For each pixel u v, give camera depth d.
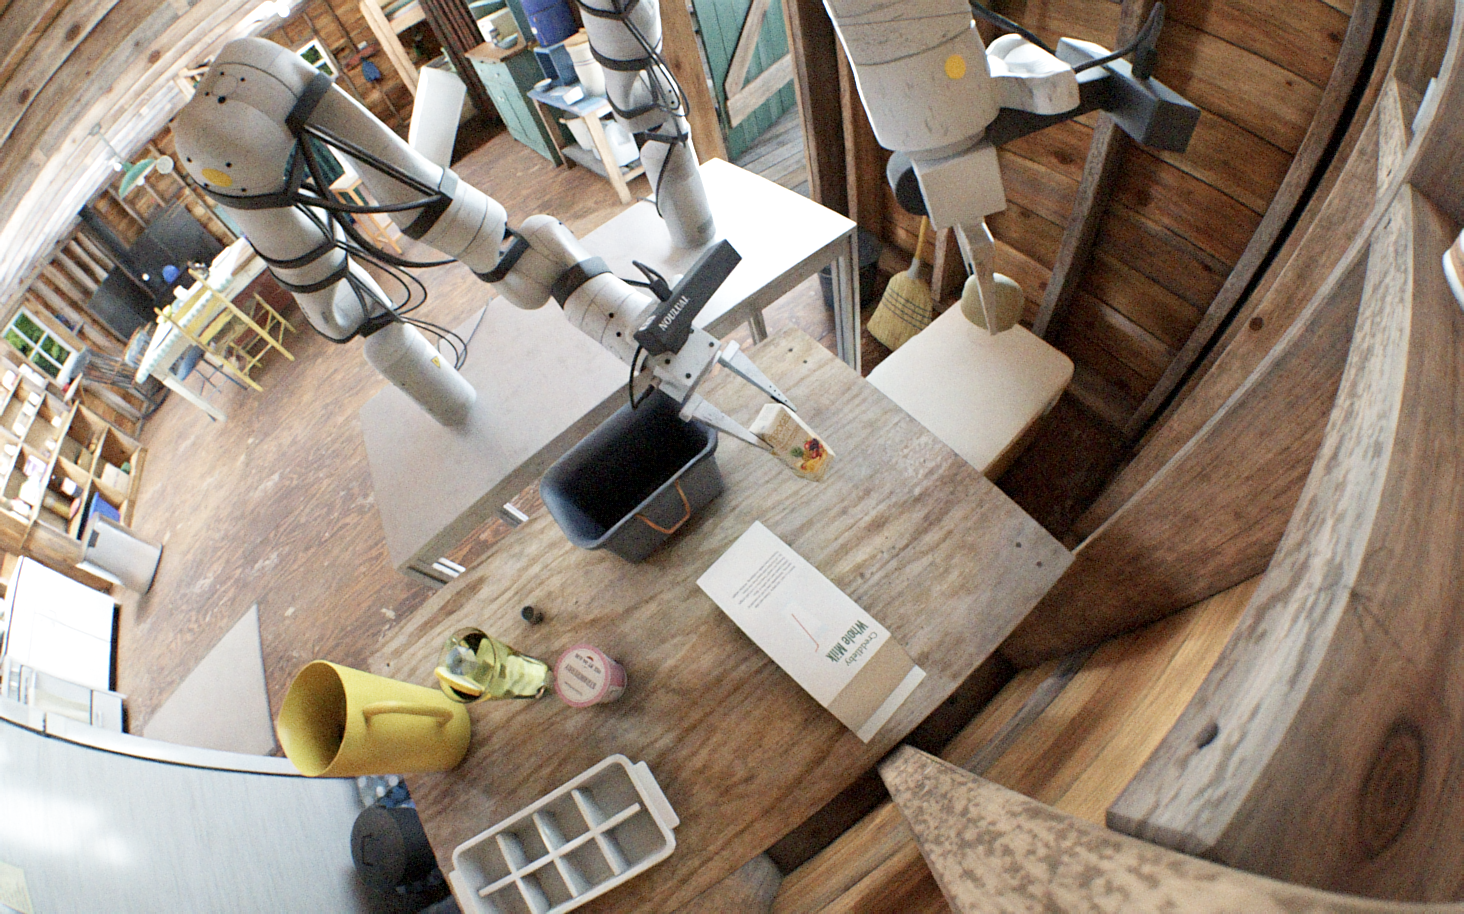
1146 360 1.259
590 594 0.643
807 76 1.451
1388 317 0.099
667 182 0.784
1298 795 0.051
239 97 0.201
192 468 2.574
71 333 2.632
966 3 0.180
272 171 0.251
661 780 0.510
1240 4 0.483
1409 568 0.060
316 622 1.667
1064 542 1.236
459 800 0.529
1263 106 0.584
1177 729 0.092
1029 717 0.704
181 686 1.645
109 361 3.249
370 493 1.945
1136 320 1.213
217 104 0.191
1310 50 0.426
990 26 0.954
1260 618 0.092
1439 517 0.060
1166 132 0.176
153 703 1.634
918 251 1.393
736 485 0.680
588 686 0.513
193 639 1.783
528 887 0.441
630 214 1.025
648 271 0.395
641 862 0.444
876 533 0.606
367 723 0.413
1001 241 1.481
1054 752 0.496
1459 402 0.068
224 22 1.911
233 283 2.283
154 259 3.966
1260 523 0.333
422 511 0.734
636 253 0.941
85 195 2.407
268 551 1.939
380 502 0.767
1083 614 0.702
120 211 3.357
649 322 0.388
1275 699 0.065
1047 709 0.663
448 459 0.777
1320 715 0.056
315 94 0.250
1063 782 0.408
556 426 0.757
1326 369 0.221
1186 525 0.421
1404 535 0.063
